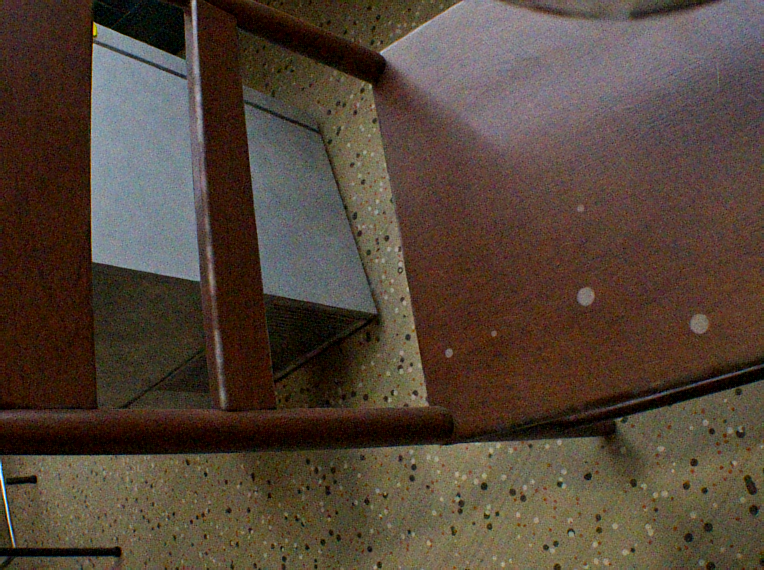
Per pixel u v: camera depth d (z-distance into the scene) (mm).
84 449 394
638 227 524
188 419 441
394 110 701
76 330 417
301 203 1252
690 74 510
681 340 492
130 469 1733
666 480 914
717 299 478
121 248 899
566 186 568
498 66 627
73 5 488
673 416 921
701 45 506
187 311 1044
